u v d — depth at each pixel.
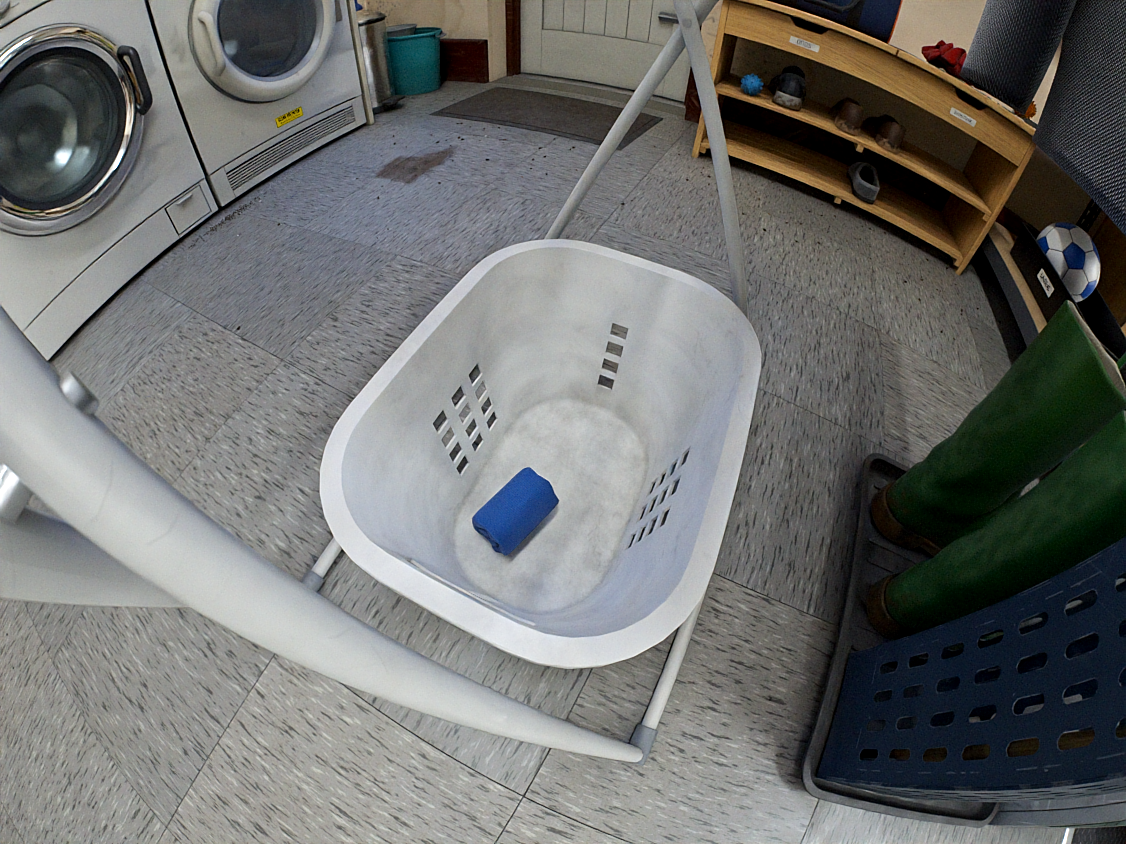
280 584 0.073
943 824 0.264
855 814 0.302
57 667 0.348
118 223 0.705
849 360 0.674
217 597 0.060
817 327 0.718
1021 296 0.659
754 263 0.818
